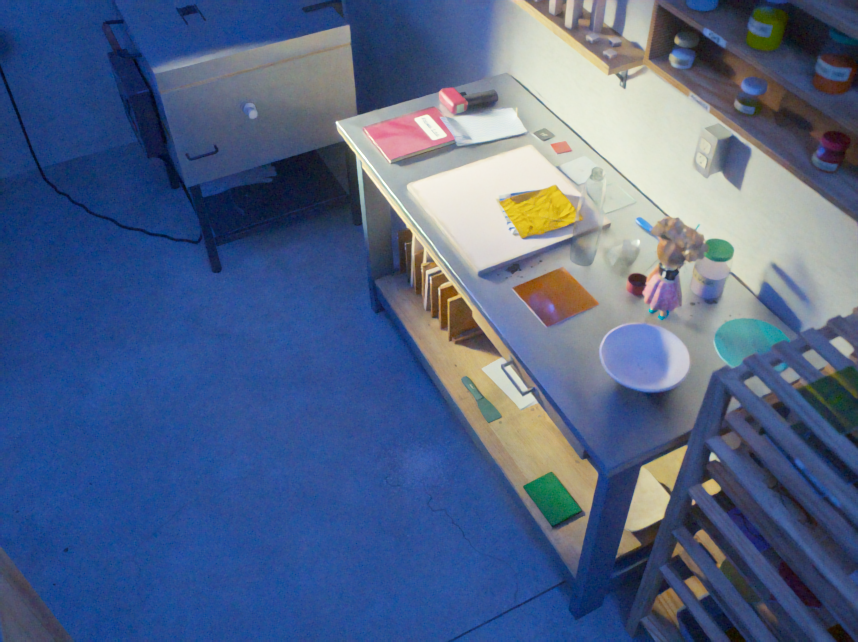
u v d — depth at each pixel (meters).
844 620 1.558
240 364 2.978
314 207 3.338
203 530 2.528
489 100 2.633
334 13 2.922
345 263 3.334
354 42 4.048
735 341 1.951
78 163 3.808
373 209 2.804
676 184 2.206
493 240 2.182
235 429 2.784
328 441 2.747
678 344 1.885
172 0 3.001
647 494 2.393
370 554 2.469
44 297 3.218
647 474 2.416
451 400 2.697
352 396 2.874
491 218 2.243
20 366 2.981
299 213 3.314
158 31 2.847
